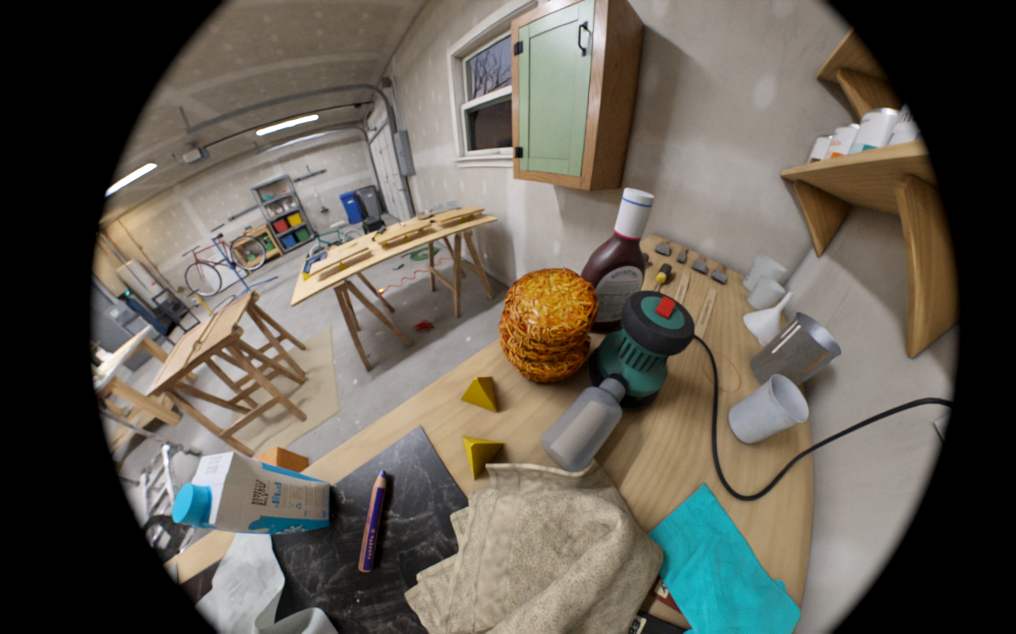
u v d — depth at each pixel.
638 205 0.211
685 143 0.517
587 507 0.134
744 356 0.307
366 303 1.054
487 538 0.128
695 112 0.429
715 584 0.083
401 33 0.976
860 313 0.143
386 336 1.521
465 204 1.842
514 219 1.454
